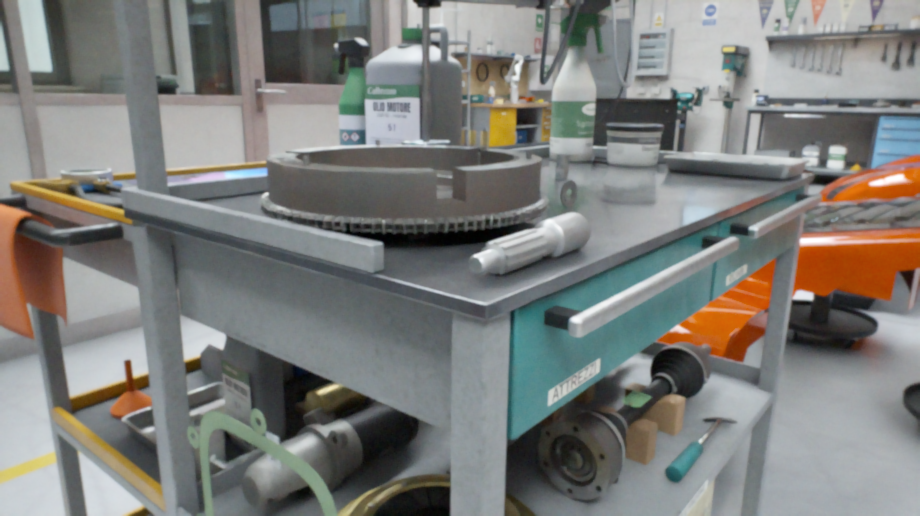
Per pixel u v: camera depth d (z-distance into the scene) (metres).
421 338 0.499
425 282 0.449
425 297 0.437
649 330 0.641
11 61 2.362
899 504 1.684
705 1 8.640
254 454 0.594
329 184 0.542
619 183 0.960
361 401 0.943
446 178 0.727
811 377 2.426
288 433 1.131
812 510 1.651
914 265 1.492
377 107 1.312
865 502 1.688
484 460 0.442
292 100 3.281
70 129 2.531
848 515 1.635
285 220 0.571
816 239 1.652
